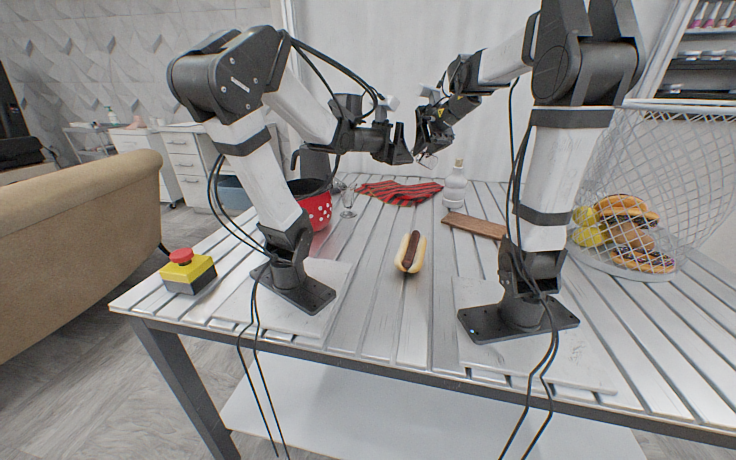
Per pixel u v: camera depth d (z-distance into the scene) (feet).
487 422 2.742
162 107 9.150
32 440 3.255
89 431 3.339
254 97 1.068
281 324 1.505
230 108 0.991
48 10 8.337
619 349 1.403
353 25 3.303
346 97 1.777
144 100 9.101
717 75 3.154
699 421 1.121
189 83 0.984
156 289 1.836
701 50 3.083
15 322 3.440
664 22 2.672
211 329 1.570
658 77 2.786
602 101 1.036
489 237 2.415
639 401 1.203
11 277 3.247
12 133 8.632
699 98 3.036
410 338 1.465
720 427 1.100
